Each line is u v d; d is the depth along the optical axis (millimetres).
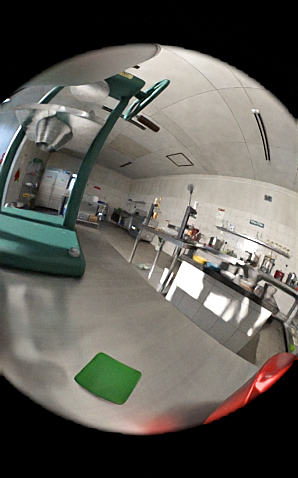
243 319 549
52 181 4136
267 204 1811
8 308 52
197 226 3475
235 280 747
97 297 141
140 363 68
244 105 433
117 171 6329
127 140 2859
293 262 1117
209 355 80
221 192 2916
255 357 419
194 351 88
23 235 140
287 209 1321
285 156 630
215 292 800
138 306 152
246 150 1369
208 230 3170
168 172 4461
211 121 1199
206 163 2715
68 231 257
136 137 2606
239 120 800
